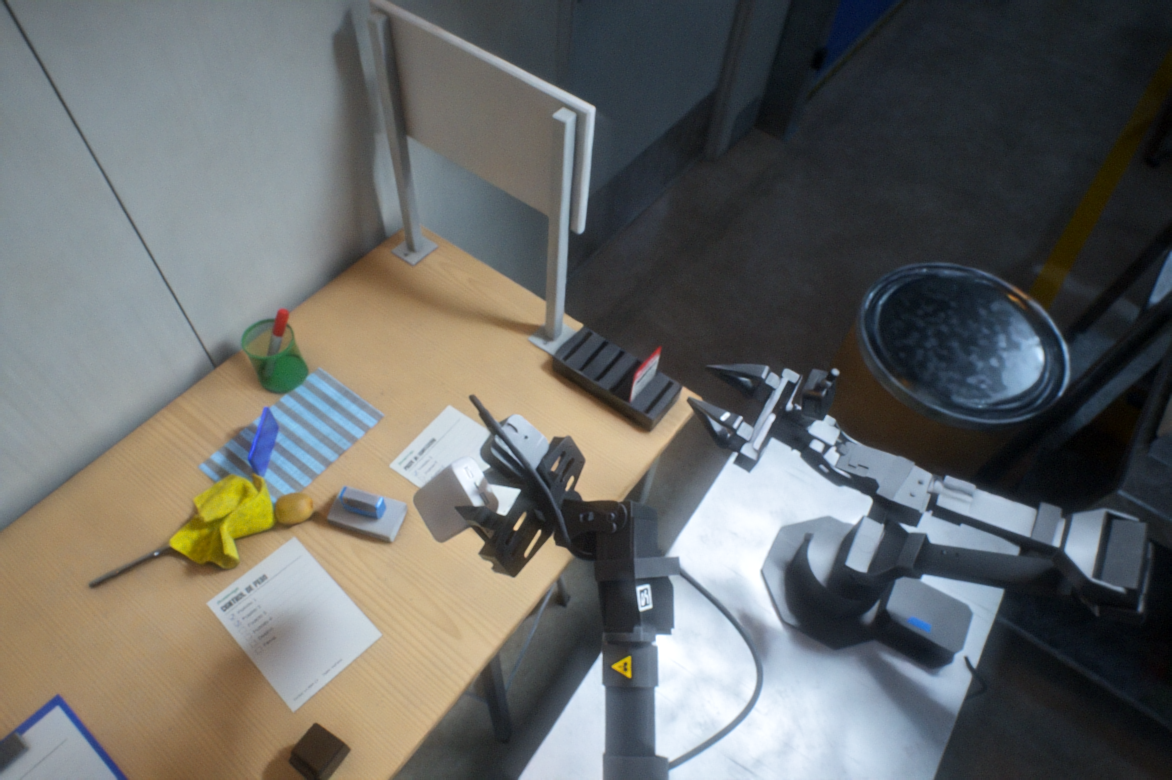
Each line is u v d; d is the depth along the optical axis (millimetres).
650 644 628
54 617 1040
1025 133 3007
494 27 1402
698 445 2144
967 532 1220
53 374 1049
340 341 1323
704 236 2601
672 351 2323
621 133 2176
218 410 1234
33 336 994
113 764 943
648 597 636
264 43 1035
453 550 1124
